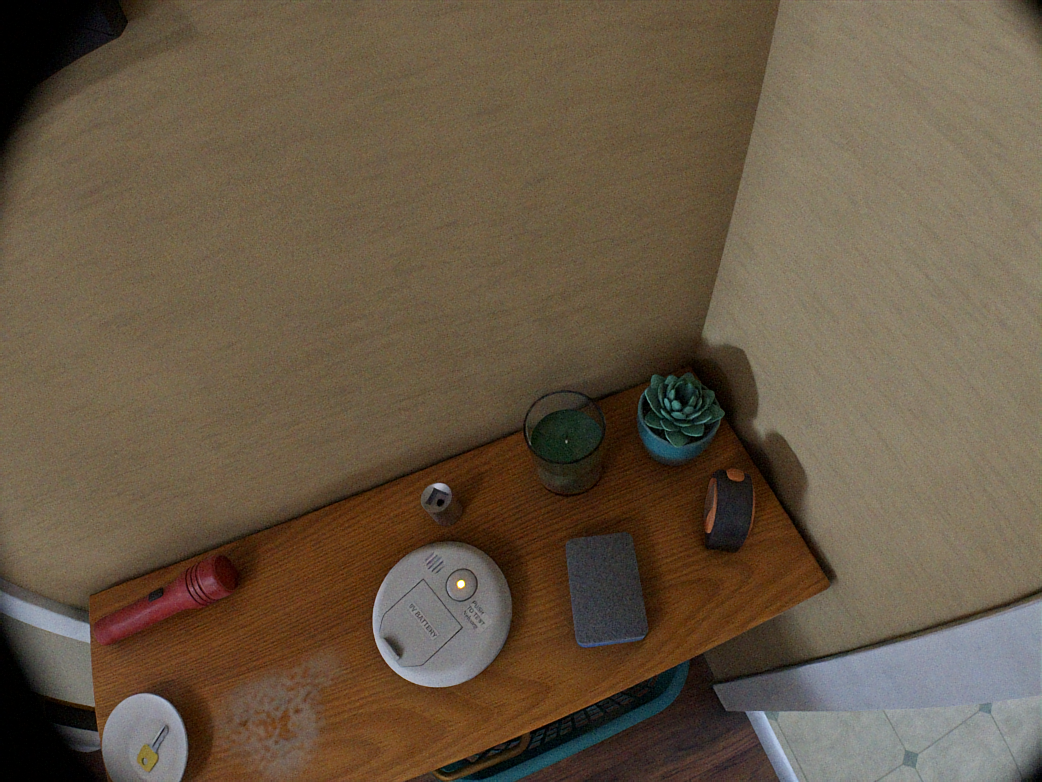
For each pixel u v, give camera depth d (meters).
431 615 0.471
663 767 1.059
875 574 0.437
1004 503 0.284
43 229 0.242
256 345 0.369
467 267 0.390
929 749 1.021
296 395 0.426
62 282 0.270
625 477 0.567
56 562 0.466
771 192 0.395
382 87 0.267
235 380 0.386
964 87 0.222
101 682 0.475
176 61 0.216
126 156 0.237
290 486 0.526
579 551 0.497
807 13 0.292
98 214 0.252
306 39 0.234
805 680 0.621
